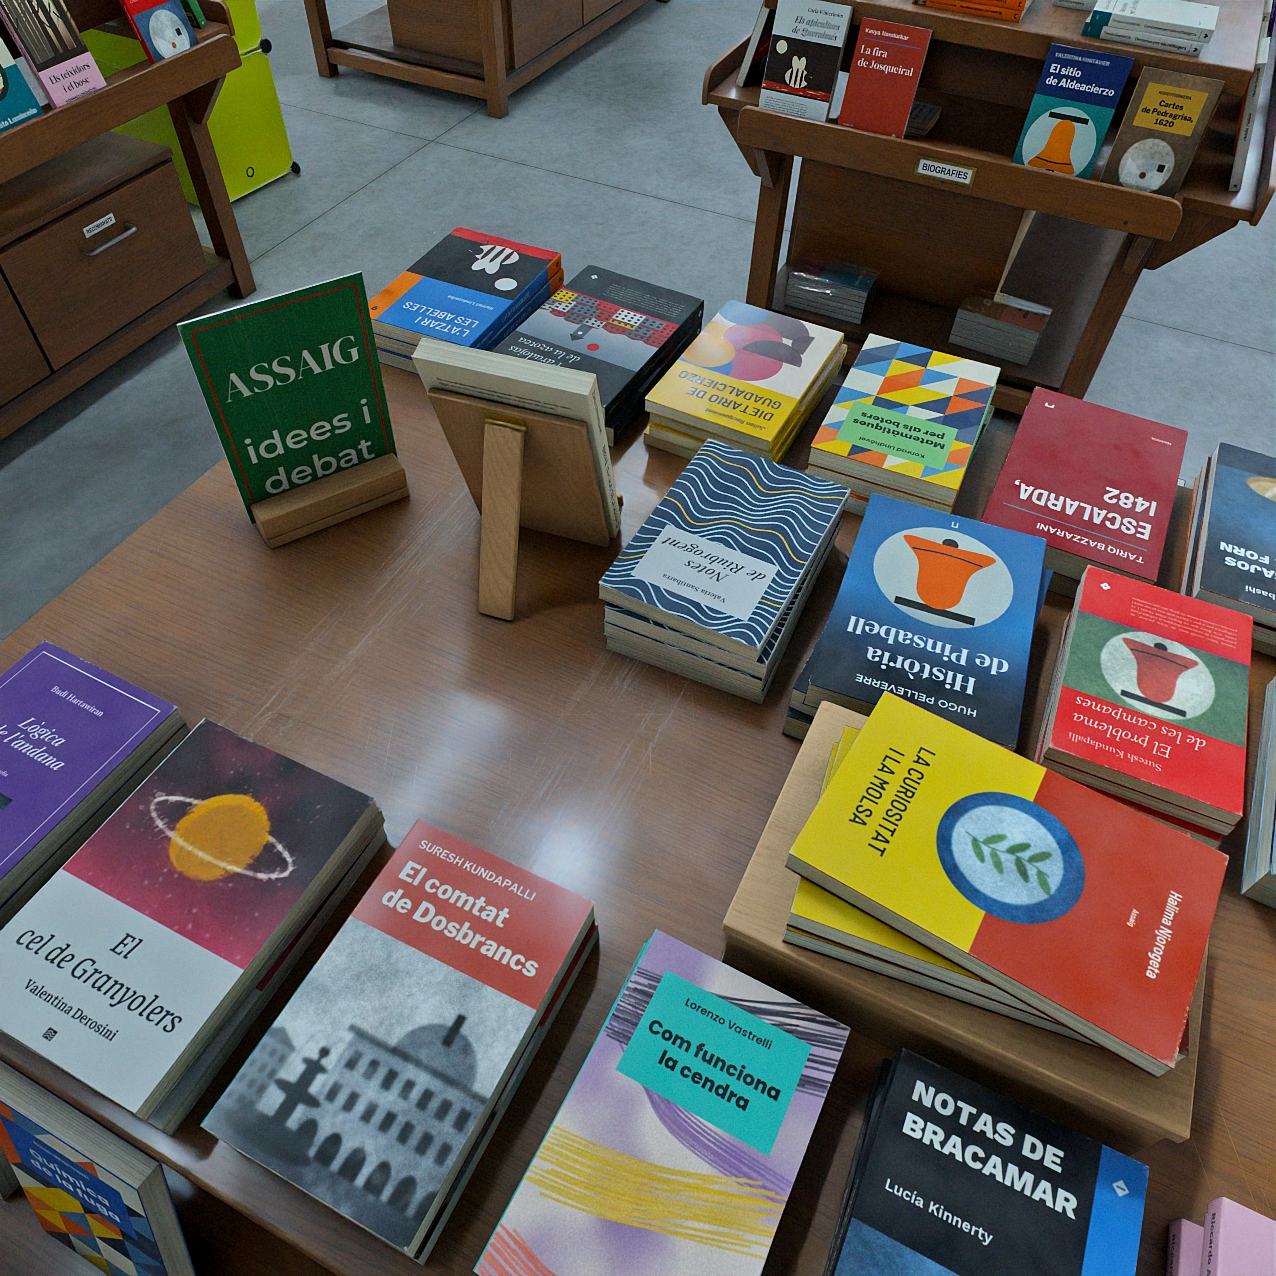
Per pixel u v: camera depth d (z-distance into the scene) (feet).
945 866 1.795
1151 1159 1.875
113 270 7.688
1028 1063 1.751
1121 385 8.491
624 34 13.733
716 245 9.907
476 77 12.589
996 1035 1.780
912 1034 1.903
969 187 6.323
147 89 6.813
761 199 7.557
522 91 12.332
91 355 7.771
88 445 7.610
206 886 2.001
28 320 7.195
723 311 3.456
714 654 2.492
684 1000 1.895
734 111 7.233
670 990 1.907
